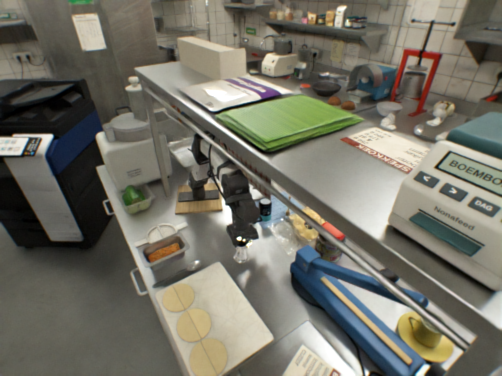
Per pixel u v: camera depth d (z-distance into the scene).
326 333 0.867
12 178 1.906
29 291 2.033
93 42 2.737
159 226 1.255
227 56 0.880
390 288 0.376
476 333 0.280
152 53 1.560
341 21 2.600
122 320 1.844
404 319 0.879
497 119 0.345
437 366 0.576
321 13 3.013
